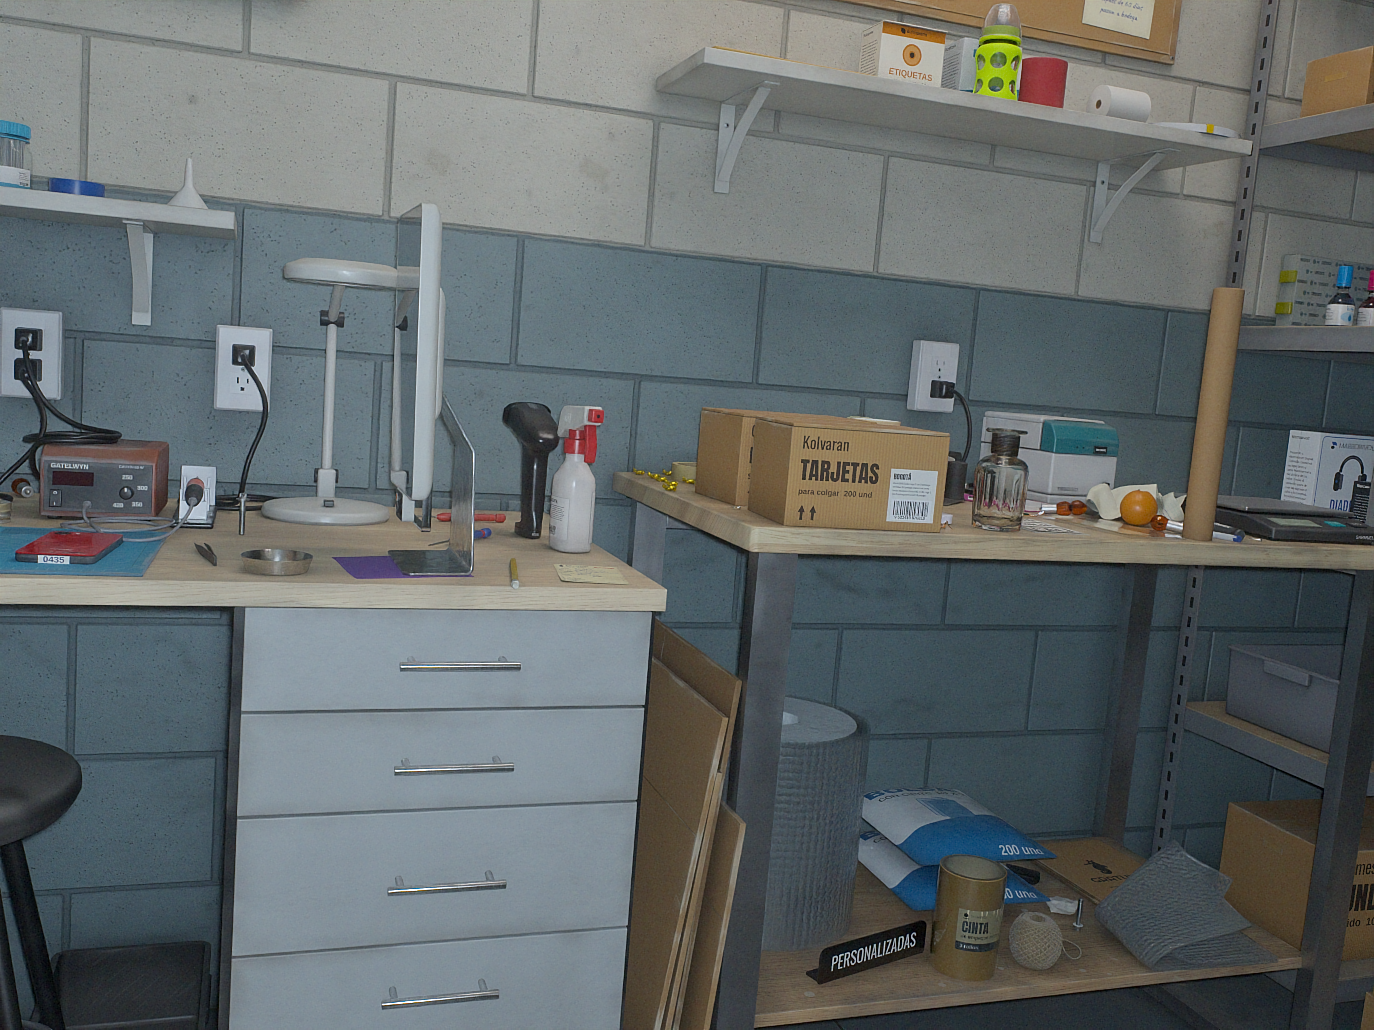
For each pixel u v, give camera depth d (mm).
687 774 1542
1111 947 1841
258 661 1244
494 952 1370
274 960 1291
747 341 2012
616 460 1968
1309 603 2478
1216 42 2224
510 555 1501
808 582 2108
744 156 1968
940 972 1717
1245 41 2244
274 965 1292
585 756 1373
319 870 1294
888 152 2051
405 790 1312
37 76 1636
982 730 2266
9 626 1716
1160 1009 2120
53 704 1749
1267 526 1723
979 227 2120
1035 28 2088
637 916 1616
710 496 1681
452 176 1826
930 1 2018
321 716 1272
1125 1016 2086
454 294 1850
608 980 1420
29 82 1634
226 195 1730
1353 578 2507
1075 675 2316
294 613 1249
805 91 1822
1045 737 2314
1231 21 2228
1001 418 2060
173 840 1827
